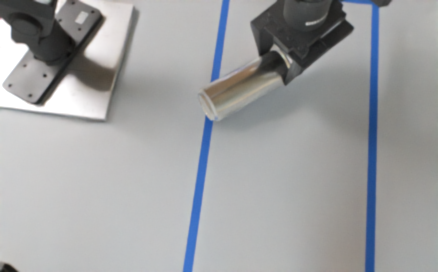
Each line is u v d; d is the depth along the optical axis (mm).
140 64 582
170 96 563
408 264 482
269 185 517
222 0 621
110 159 531
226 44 593
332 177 521
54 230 499
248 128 545
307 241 492
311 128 545
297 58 459
